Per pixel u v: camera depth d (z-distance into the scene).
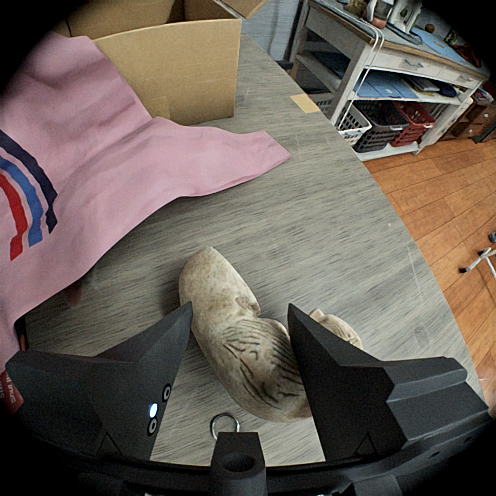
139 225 0.193
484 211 1.603
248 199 0.218
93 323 0.156
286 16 0.793
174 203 0.206
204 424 0.141
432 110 1.522
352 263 0.206
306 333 0.093
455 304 1.186
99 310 0.161
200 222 0.202
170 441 0.132
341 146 0.270
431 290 0.207
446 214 1.477
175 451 0.130
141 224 0.194
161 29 0.142
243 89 0.292
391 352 0.177
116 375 0.053
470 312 1.179
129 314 0.163
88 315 0.158
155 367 0.075
